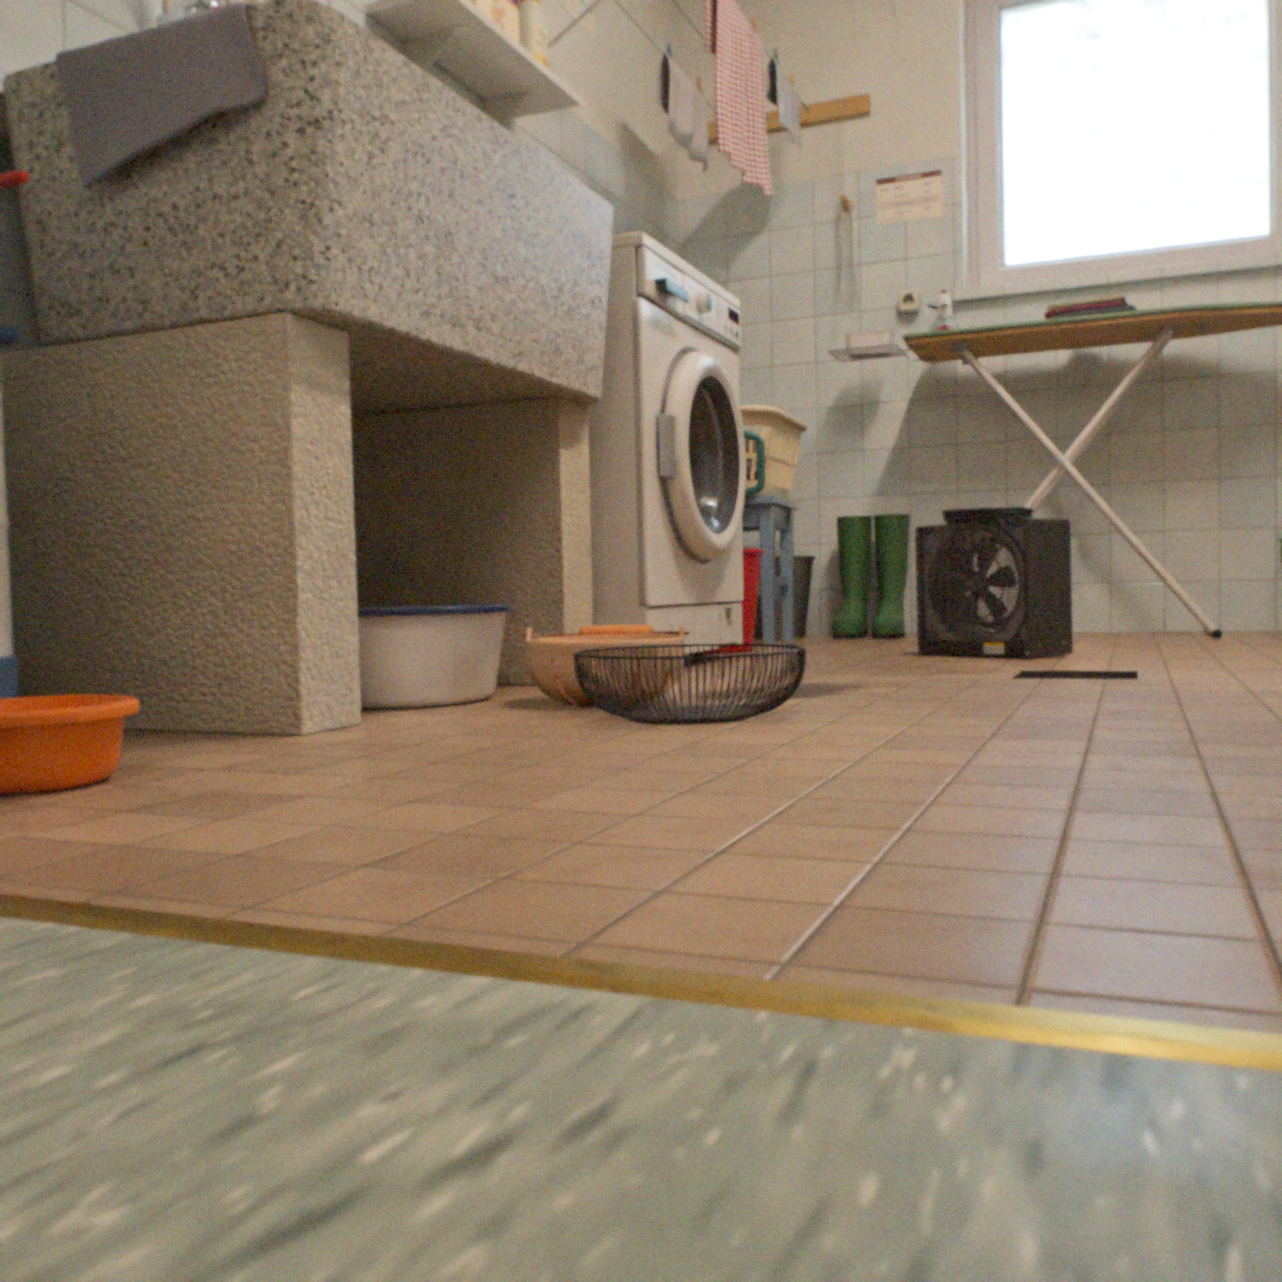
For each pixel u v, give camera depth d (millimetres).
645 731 1388
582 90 3396
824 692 1826
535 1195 325
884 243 3845
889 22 3802
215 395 1447
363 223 1450
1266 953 516
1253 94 3563
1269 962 504
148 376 1487
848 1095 384
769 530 3277
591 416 2290
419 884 679
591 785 1011
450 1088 397
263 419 1421
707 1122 367
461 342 1675
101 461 1525
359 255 1447
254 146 1383
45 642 1581
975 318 3746
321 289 1401
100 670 1544
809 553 3994
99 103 1443
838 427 3934
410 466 2187
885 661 2541
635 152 3758
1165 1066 400
